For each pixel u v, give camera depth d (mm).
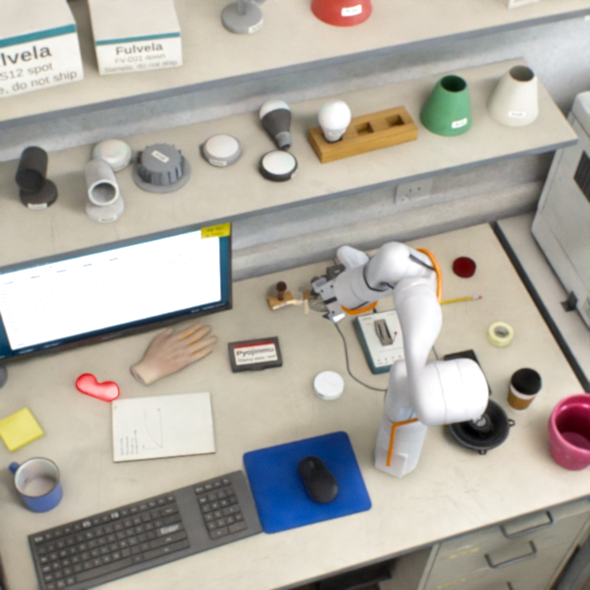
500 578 2574
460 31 1753
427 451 2250
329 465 2218
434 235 2606
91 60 1679
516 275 2541
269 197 1963
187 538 2100
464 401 1546
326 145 2006
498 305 2486
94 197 1867
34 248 1872
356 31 1744
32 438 2223
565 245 2451
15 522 2122
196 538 2101
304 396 2320
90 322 2199
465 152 2050
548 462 2245
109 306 2177
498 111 2095
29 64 1591
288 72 1700
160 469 2203
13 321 2117
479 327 2446
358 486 2192
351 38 1733
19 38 1549
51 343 2213
